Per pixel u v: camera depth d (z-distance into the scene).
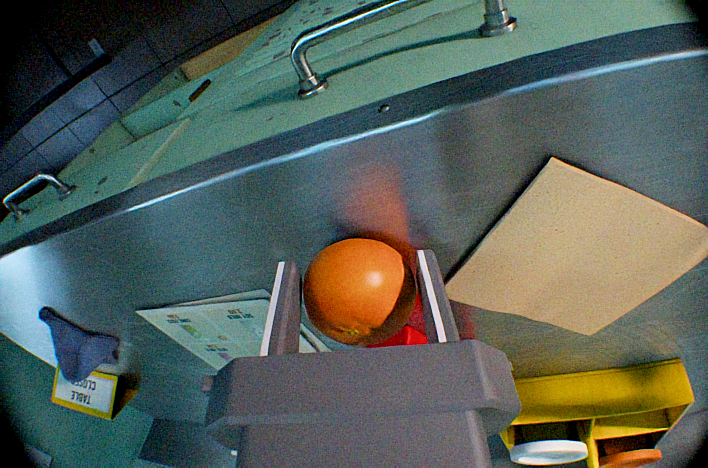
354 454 0.105
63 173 0.608
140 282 0.274
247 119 0.267
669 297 0.210
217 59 0.915
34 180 0.349
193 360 0.392
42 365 1.077
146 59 1.043
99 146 0.687
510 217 0.171
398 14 0.316
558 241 0.179
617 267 0.191
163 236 0.224
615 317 0.225
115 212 0.214
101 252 0.249
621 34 0.128
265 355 0.140
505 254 0.191
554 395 0.297
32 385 1.021
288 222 0.200
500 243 0.185
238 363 0.127
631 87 0.121
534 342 0.268
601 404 0.274
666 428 0.294
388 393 0.115
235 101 0.320
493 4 0.191
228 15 0.929
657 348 0.259
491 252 0.191
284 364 0.125
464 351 0.123
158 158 0.316
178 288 0.272
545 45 0.169
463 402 0.111
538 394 0.304
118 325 0.350
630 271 0.192
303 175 0.173
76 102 1.181
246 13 0.921
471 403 0.111
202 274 0.252
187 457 0.623
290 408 0.114
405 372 0.120
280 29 0.527
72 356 0.405
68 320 0.366
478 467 0.099
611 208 0.160
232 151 0.197
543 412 0.292
